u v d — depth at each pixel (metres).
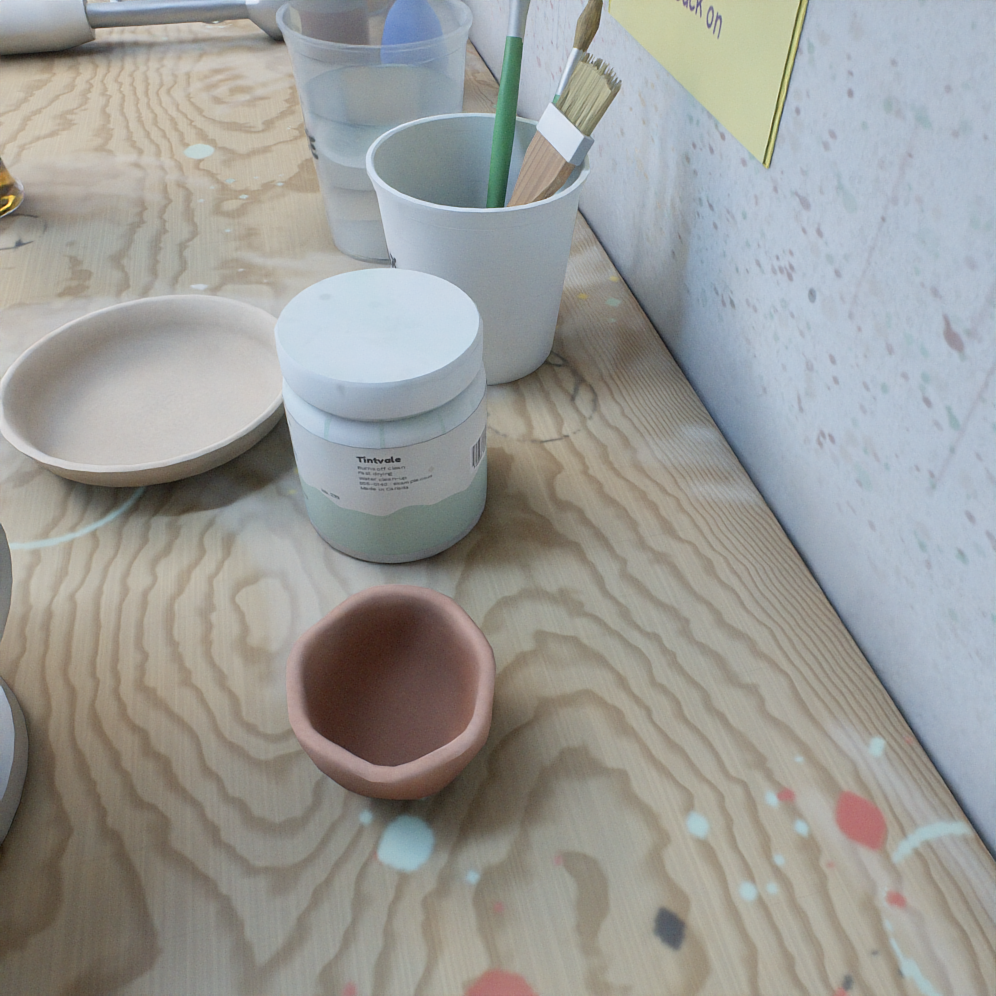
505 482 0.446
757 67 0.388
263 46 0.867
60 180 0.656
